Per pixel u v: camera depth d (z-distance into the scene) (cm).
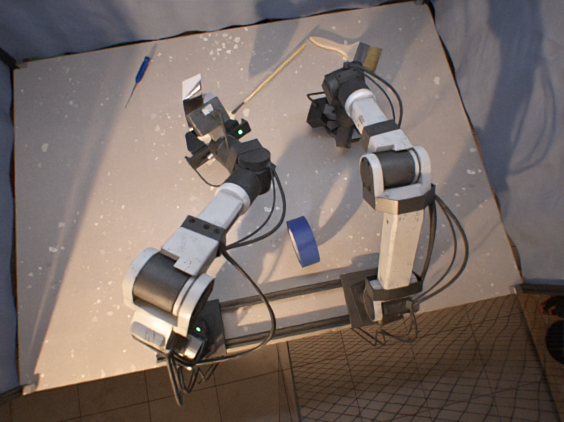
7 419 133.3
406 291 57.0
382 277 56.0
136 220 79.6
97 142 83.8
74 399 135.2
